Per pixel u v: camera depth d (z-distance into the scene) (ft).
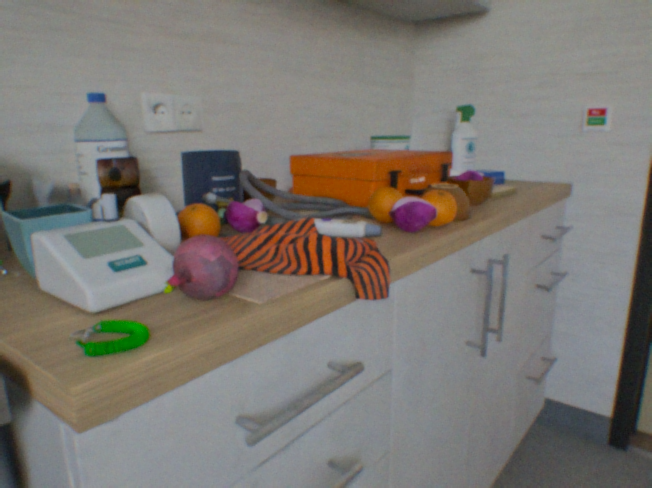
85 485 1.316
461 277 3.176
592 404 5.605
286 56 4.402
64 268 1.717
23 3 2.733
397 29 5.738
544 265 4.812
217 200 3.011
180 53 3.565
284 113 4.488
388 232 2.908
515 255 4.018
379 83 5.609
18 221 1.857
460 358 3.377
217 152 3.423
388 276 2.287
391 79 5.791
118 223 2.026
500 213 3.474
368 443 2.525
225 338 1.588
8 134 2.776
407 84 6.089
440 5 5.045
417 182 3.739
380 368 2.507
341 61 5.018
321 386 2.120
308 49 4.611
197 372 1.517
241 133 4.126
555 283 4.689
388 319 2.497
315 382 2.081
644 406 5.662
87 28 3.028
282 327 1.801
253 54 4.101
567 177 5.304
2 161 2.773
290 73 4.473
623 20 4.700
